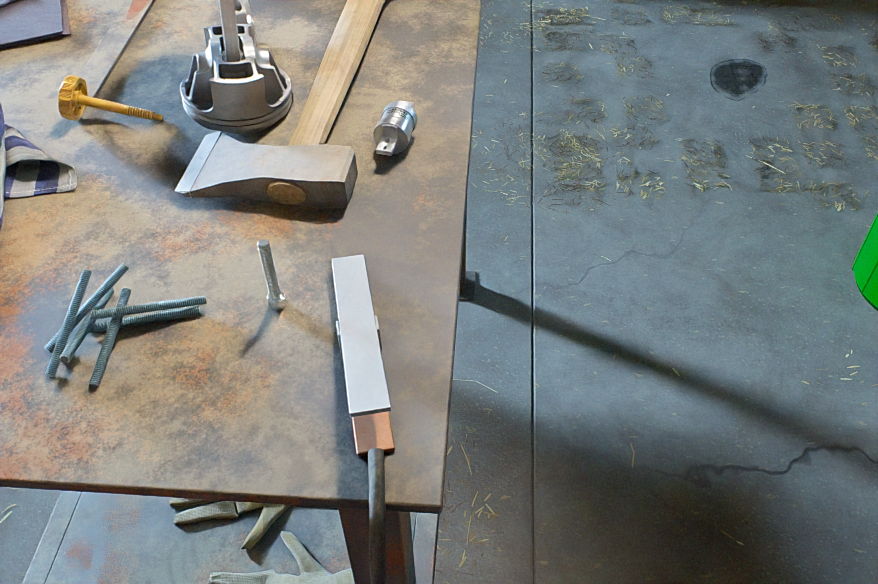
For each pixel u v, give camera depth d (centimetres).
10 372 51.4
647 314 165.5
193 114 66.7
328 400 49.6
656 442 145.4
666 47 232.3
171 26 79.4
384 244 58.6
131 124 68.8
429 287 55.7
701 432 146.6
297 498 45.4
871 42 231.7
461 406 151.2
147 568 107.2
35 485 46.5
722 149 200.9
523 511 136.8
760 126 206.9
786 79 220.7
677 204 187.6
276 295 53.8
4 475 46.5
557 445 145.3
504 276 173.2
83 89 69.3
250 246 58.7
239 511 112.0
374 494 44.8
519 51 232.0
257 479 46.1
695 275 172.5
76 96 67.7
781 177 193.5
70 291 56.0
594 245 179.0
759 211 185.6
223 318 54.1
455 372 156.4
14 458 47.2
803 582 128.0
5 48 77.1
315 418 48.7
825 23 239.7
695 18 242.7
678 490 139.0
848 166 195.8
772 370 155.6
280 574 106.0
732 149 200.8
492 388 153.8
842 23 239.1
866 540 132.5
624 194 190.2
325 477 46.1
